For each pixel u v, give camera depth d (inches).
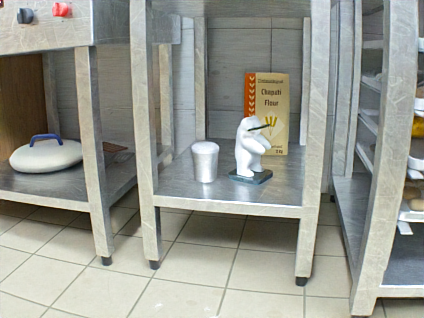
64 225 47.93
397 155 23.83
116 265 39.11
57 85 63.42
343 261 39.05
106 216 37.44
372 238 26.03
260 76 46.66
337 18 49.86
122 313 31.42
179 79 58.11
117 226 48.07
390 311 30.05
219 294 34.40
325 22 27.30
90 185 35.88
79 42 30.37
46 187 40.38
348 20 46.05
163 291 34.84
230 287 35.47
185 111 59.49
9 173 45.05
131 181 43.39
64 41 30.65
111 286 35.35
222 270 38.40
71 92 63.17
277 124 46.38
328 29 27.41
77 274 37.07
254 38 53.59
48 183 41.63
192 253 41.77
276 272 37.75
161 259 40.50
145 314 31.43
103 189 36.57
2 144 53.79
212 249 42.60
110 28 32.95
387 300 31.66
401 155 23.75
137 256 41.02
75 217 50.40
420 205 28.31
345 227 37.21
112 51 59.17
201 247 43.06
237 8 39.48
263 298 33.61
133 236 45.53
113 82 60.79
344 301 32.31
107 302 32.84
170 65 54.53
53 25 30.43
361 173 53.27
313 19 27.45
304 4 33.61
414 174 25.24
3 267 37.09
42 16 30.40
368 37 49.59
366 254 26.51
